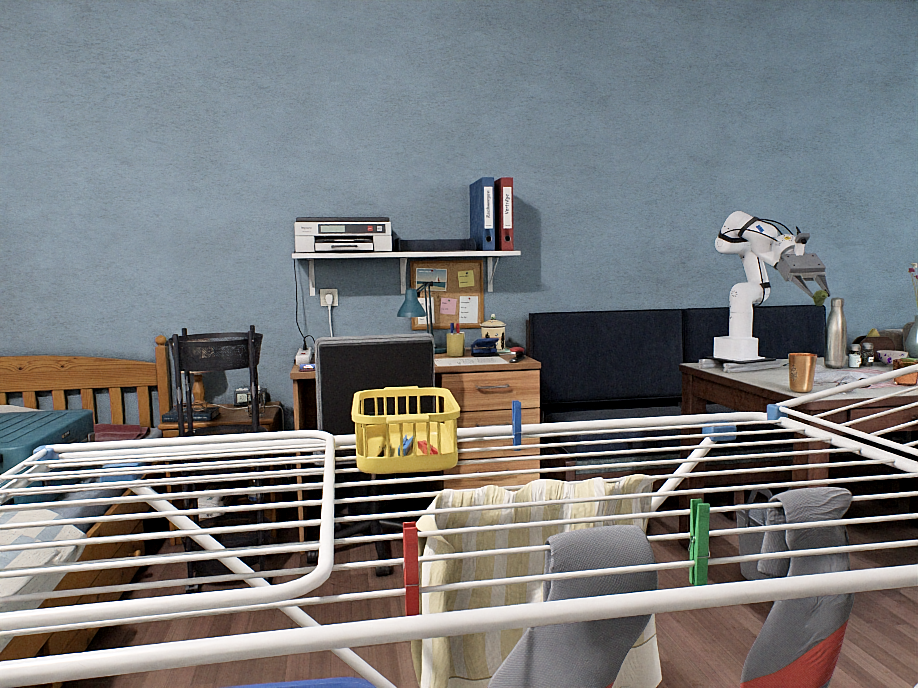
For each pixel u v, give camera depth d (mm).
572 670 580
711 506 3170
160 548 2795
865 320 3691
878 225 3638
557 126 3270
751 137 3452
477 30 3152
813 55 3460
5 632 472
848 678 1867
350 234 2836
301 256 2812
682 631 2108
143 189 2979
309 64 3040
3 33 2819
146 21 2906
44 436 2023
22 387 2938
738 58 3391
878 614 2197
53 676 428
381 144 3135
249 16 2974
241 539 2662
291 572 557
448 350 2985
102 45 2887
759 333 3447
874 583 529
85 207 2947
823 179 3550
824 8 3440
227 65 2981
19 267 2930
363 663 982
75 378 2971
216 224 3049
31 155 2888
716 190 3452
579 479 2839
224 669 1948
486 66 3178
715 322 3405
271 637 454
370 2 3055
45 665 429
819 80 3481
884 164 3602
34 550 1587
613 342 3313
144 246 3007
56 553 1642
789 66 3444
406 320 3250
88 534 2066
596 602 493
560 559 587
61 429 2131
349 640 459
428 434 804
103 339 3022
